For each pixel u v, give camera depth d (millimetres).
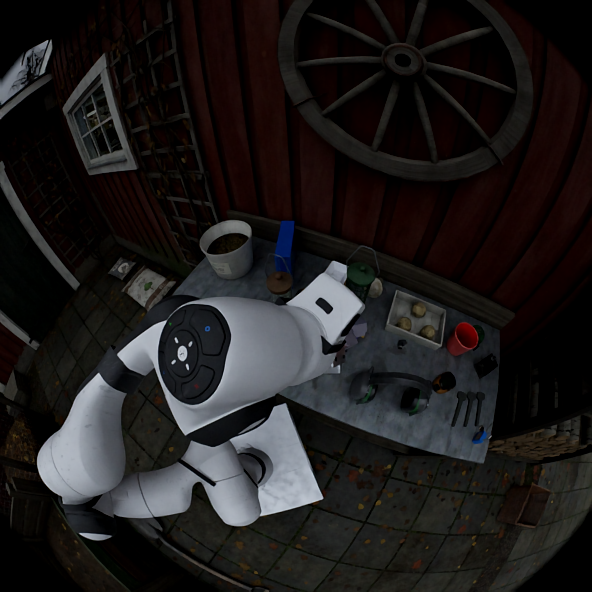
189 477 337
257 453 668
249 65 450
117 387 212
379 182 633
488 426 525
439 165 439
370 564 685
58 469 111
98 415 186
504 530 503
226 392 131
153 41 359
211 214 1169
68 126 940
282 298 268
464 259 676
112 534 139
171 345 143
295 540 863
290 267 804
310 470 666
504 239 506
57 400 1291
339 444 1252
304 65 378
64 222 1663
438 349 724
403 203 645
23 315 1345
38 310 1575
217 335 134
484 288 682
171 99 625
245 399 152
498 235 513
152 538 736
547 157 236
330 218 842
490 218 509
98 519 135
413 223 680
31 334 1485
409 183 582
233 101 582
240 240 935
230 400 140
